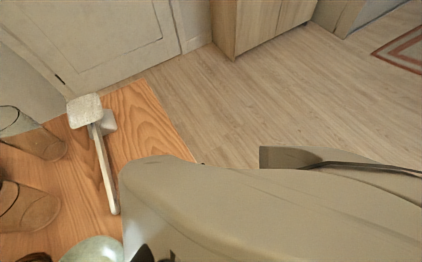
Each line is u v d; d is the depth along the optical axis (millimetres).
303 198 52
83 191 428
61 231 394
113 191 404
